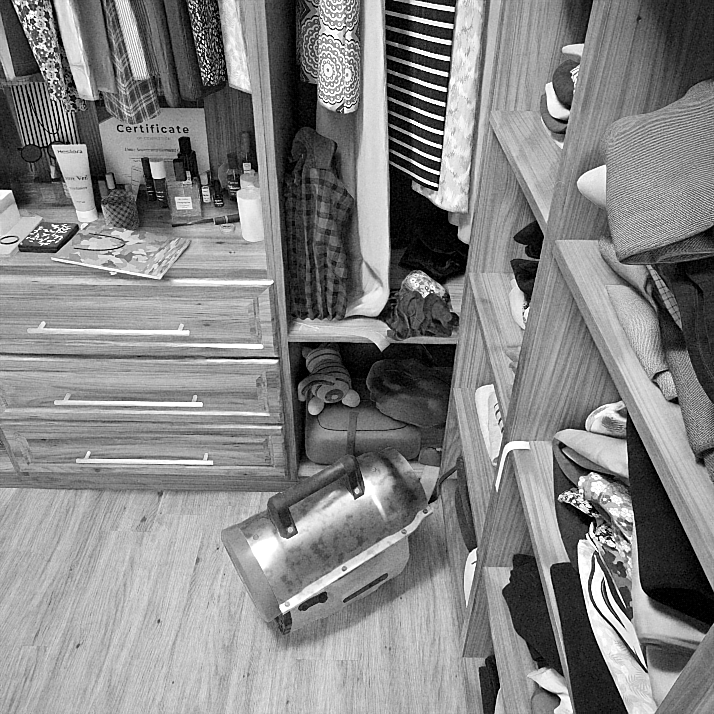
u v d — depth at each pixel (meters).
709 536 0.464
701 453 0.517
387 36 1.454
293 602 1.466
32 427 1.779
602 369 0.961
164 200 1.713
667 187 0.522
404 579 1.759
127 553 1.815
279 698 1.505
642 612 0.635
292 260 1.594
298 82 1.746
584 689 0.705
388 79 1.502
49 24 1.163
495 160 1.324
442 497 1.861
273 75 1.276
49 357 1.634
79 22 1.144
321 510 1.513
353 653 1.593
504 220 1.406
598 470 0.860
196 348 1.605
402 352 2.093
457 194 1.462
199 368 1.644
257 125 1.286
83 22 1.248
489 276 1.473
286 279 1.554
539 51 1.197
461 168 1.427
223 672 1.552
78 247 1.525
